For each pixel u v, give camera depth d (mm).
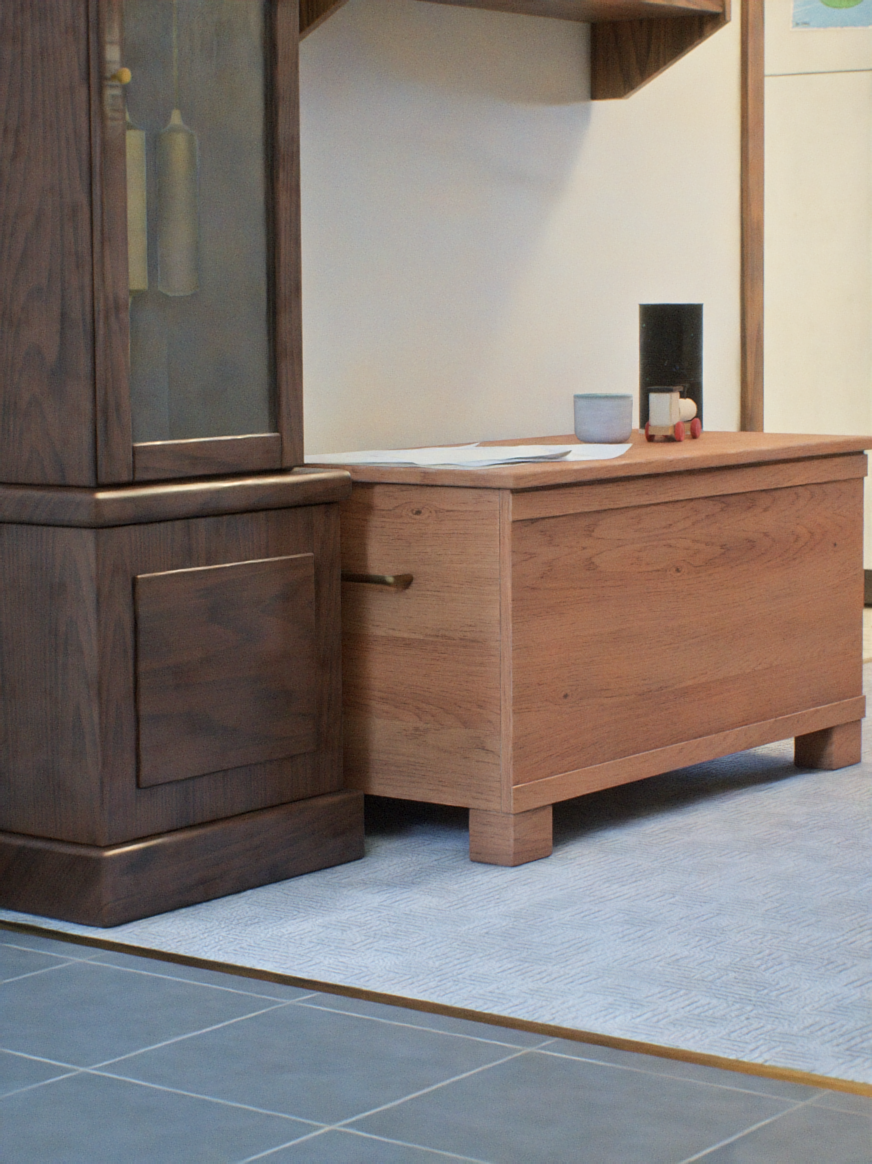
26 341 3171
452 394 4040
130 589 3124
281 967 2920
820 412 6122
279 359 3349
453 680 3440
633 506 3585
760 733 3878
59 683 3131
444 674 3448
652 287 4461
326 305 3794
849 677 4090
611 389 4381
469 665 3423
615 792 3916
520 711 3404
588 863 3435
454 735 3447
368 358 3875
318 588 3396
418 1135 2335
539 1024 2672
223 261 3263
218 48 3234
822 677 4023
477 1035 2647
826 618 4023
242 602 3273
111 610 3101
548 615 3441
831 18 6013
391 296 3910
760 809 3778
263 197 3376
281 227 3334
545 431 4239
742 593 3823
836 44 6013
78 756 3123
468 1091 2462
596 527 3517
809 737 4088
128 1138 2332
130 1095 2457
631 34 4227
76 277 3113
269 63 3317
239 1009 2750
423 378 3981
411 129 3925
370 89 3844
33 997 2802
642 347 4177
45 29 3108
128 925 3119
